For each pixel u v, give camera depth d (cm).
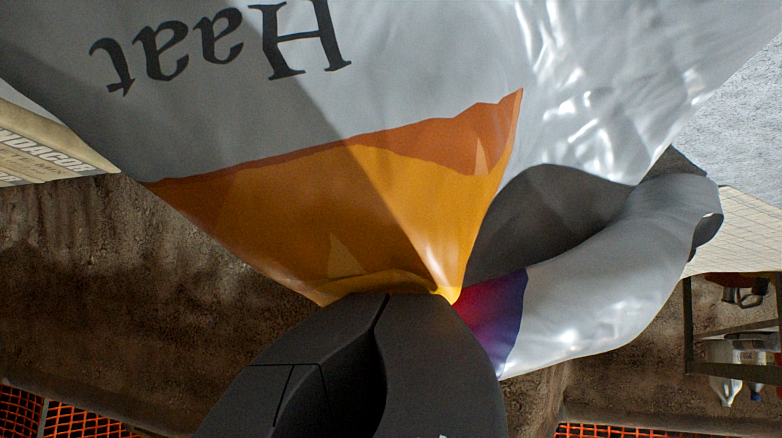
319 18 12.3
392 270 14.1
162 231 165.6
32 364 202.5
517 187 19.9
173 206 13.5
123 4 10.9
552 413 227.1
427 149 13.2
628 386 273.1
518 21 14.7
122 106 11.5
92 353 182.8
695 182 25.5
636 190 26.2
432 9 13.2
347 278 14.3
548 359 18.1
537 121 17.9
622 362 277.5
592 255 18.4
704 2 12.2
